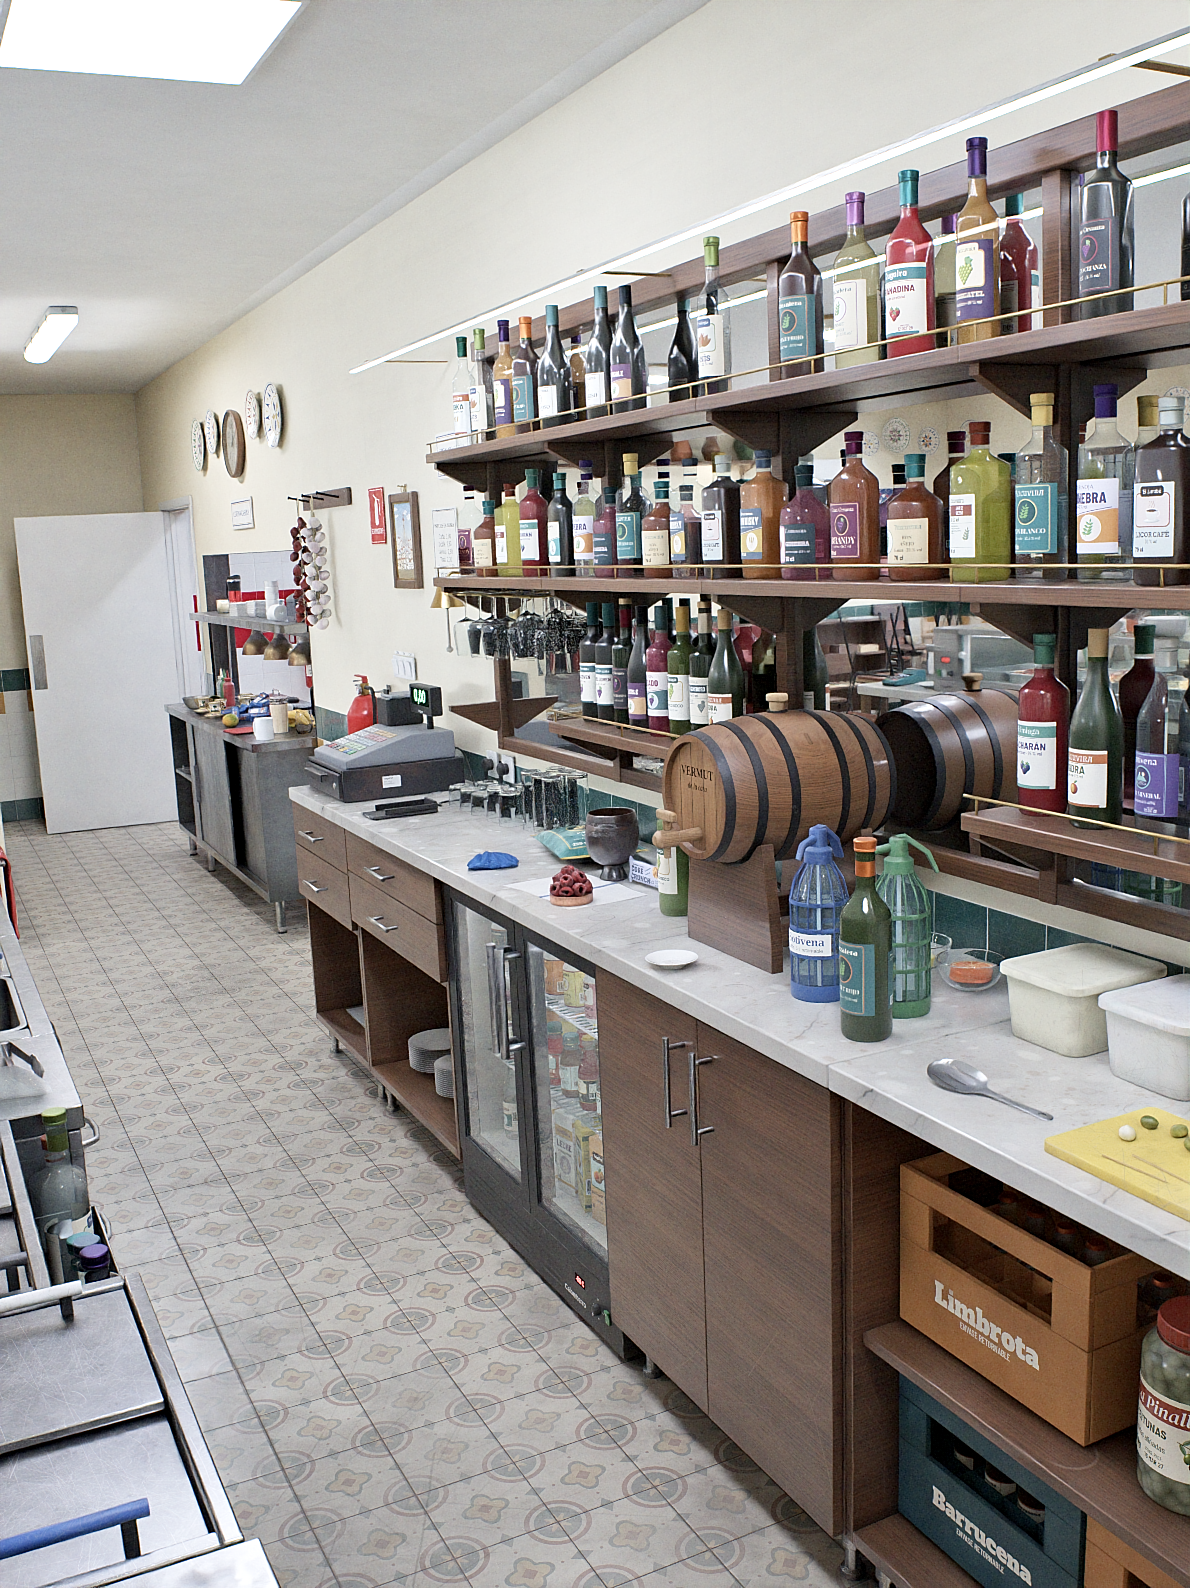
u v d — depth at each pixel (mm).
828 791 2615
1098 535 2061
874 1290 2238
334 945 5046
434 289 4666
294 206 4821
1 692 9737
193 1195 3967
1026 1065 2111
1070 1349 1913
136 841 9004
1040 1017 2168
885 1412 2288
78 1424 1419
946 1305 2148
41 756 9249
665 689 3308
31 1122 2223
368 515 5542
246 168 4304
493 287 4247
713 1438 2791
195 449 8125
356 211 4943
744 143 3009
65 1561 1238
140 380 9272
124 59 3238
